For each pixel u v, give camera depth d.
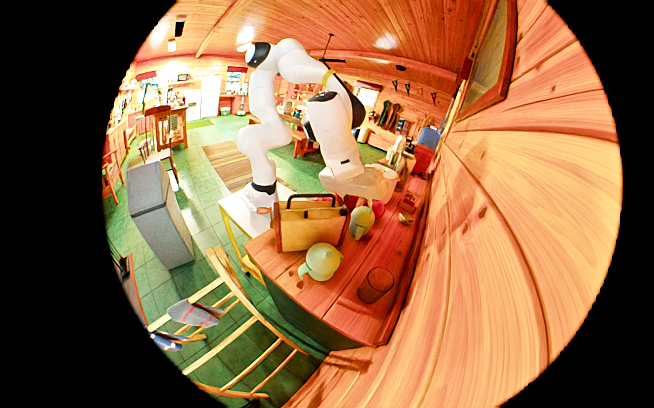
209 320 0.185
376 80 4.851
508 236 0.121
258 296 0.796
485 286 0.112
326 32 2.159
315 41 2.728
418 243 0.521
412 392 0.057
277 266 0.347
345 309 0.305
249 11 0.995
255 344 0.480
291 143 3.618
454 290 0.167
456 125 1.027
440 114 4.366
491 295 0.095
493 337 0.054
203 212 1.130
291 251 0.405
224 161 2.038
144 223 0.281
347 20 1.595
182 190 1.158
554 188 0.068
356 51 3.025
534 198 0.097
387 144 5.131
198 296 0.177
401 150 1.258
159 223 0.402
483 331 0.069
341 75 5.327
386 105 4.959
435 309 0.176
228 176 1.778
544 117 0.091
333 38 2.453
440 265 0.268
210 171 1.699
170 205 0.525
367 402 0.072
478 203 0.241
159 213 0.400
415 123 4.832
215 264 0.197
